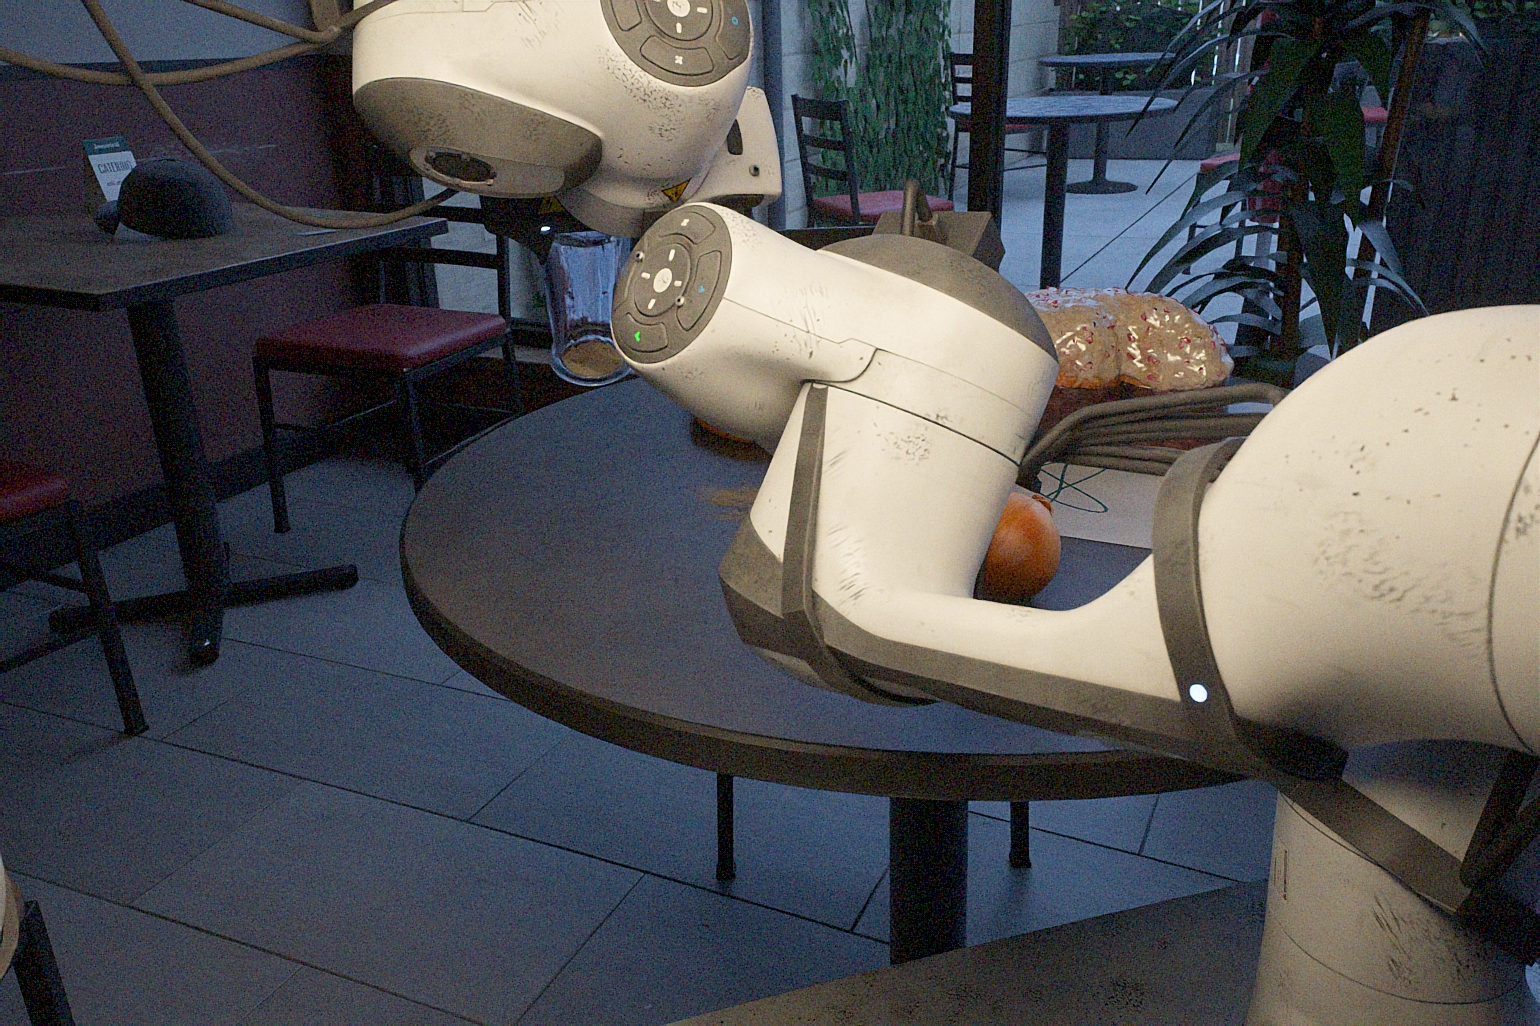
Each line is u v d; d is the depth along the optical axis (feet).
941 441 1.576
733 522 3.364
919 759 2.314
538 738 6.952
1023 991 2.640
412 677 7.629
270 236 7.697
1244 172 6.724
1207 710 1.145
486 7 1.847
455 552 3.222
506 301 9.892
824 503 1.586
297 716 7.257
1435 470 0.986
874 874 5.817
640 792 6.451
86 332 9.250
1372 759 2.008
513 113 1.889
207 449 10.267
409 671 7.699
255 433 10.666
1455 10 5.745
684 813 6.276
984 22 8.556
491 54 1.845
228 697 7.491
